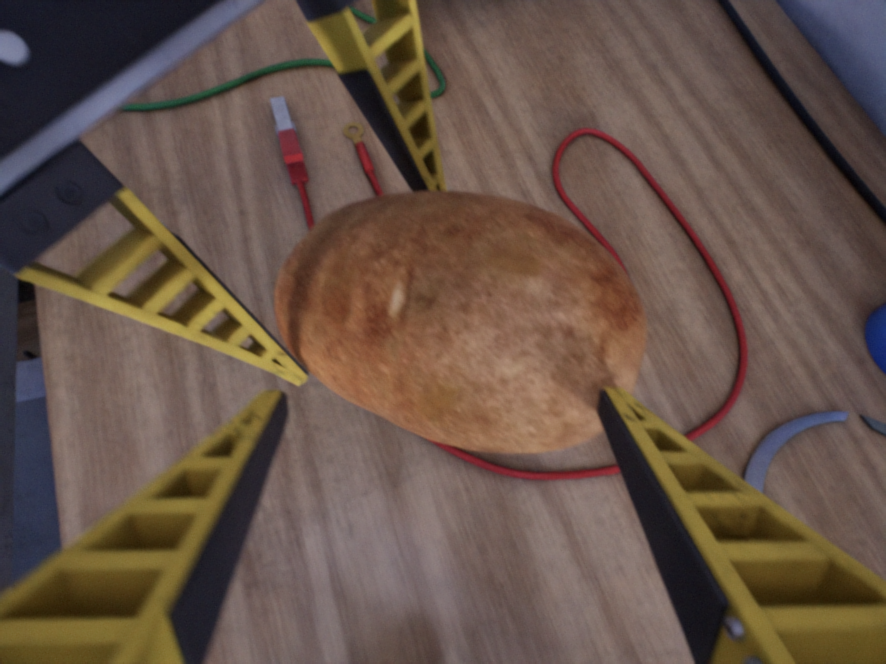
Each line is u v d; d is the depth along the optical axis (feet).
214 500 0.299
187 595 0.248
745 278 1.215
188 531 0.277
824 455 1.072
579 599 0.945
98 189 0.405
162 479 0.315
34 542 2.514
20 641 0.221
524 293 0.419
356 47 0.519
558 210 1.252
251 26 1.407
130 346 1.064
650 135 1.356
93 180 0.402
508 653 0.907
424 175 0.618
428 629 0.912
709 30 1.515
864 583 0.249
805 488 1.045
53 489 2.606
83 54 0.367
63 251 1.131
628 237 1.236
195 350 1.069
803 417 1.089
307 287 0.552
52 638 0.222
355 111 1.323
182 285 0.467
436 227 0.479
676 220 1.263
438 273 0.453
